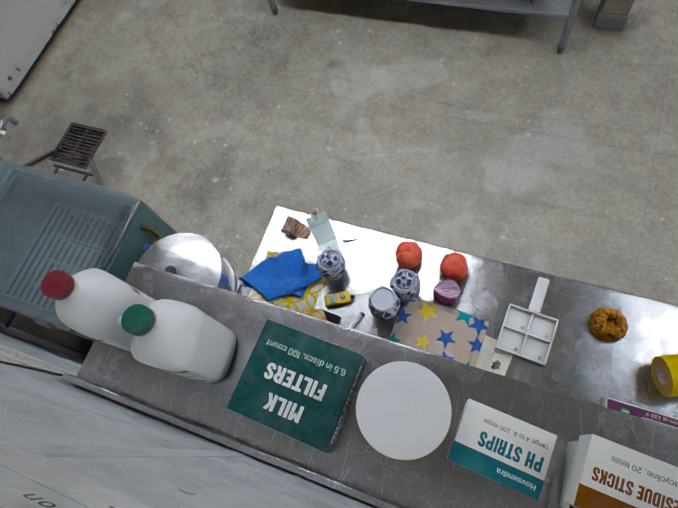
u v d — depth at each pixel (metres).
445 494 0.791
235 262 2.595
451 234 2.460
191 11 3.369
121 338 0.866
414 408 0.704
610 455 0.670
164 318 0.746
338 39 3.061
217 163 2.855
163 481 0.448
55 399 0.697
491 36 2.880
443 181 2.577
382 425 0.703
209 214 2.733
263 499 0.531
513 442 0.749
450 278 1.417
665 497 0.643
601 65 2.687
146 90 3.161
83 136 3.097
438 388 0.709
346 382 0.823
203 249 1.441
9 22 3.138
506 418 0.763
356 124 2.801
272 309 0.957
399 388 0.718
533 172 2.514
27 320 2.666
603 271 2.273
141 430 0.702
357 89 2.892
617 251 2.296
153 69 3.221
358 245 1.550
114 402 0.916
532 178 2.503
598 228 2.352
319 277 1.517
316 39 3.091
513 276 1.435
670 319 1.323
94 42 3.409
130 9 3.478
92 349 0.986
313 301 1.500
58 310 0.790
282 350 0.861
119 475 0.414
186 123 3.005
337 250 1.472
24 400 0.602
